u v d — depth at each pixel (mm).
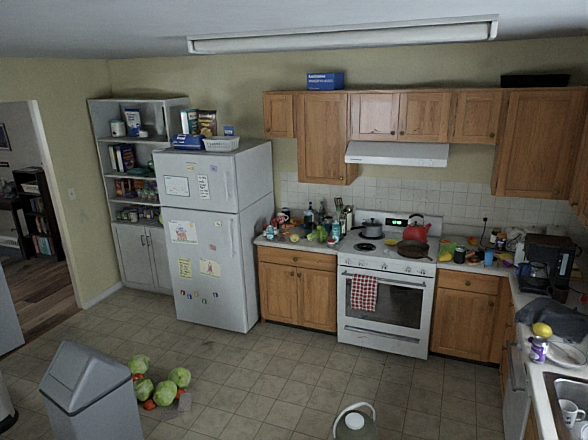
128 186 4555
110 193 4443
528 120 2877
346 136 3360
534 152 2929
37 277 5138
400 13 1311
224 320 3870
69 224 4096
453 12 1333
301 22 1469
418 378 3285
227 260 3619
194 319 4005
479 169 3388
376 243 3501
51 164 3862
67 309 4410
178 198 3582
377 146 3260
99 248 4474
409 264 3175
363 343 3577
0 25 1361
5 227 6154
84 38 1879
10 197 5516
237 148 3520
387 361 3483
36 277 5139
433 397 3094
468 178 3441
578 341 2196
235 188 3370
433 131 3117
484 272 3013
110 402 2400
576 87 2731
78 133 4087
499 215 3452
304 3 1058
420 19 1490
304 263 3575
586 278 2807
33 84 3622
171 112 3881
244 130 4022
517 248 2972
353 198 3857
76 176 4115
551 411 1767
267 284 3801
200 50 1843
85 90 4114
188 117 3696
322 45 1659
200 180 3429
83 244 4275
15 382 3380
